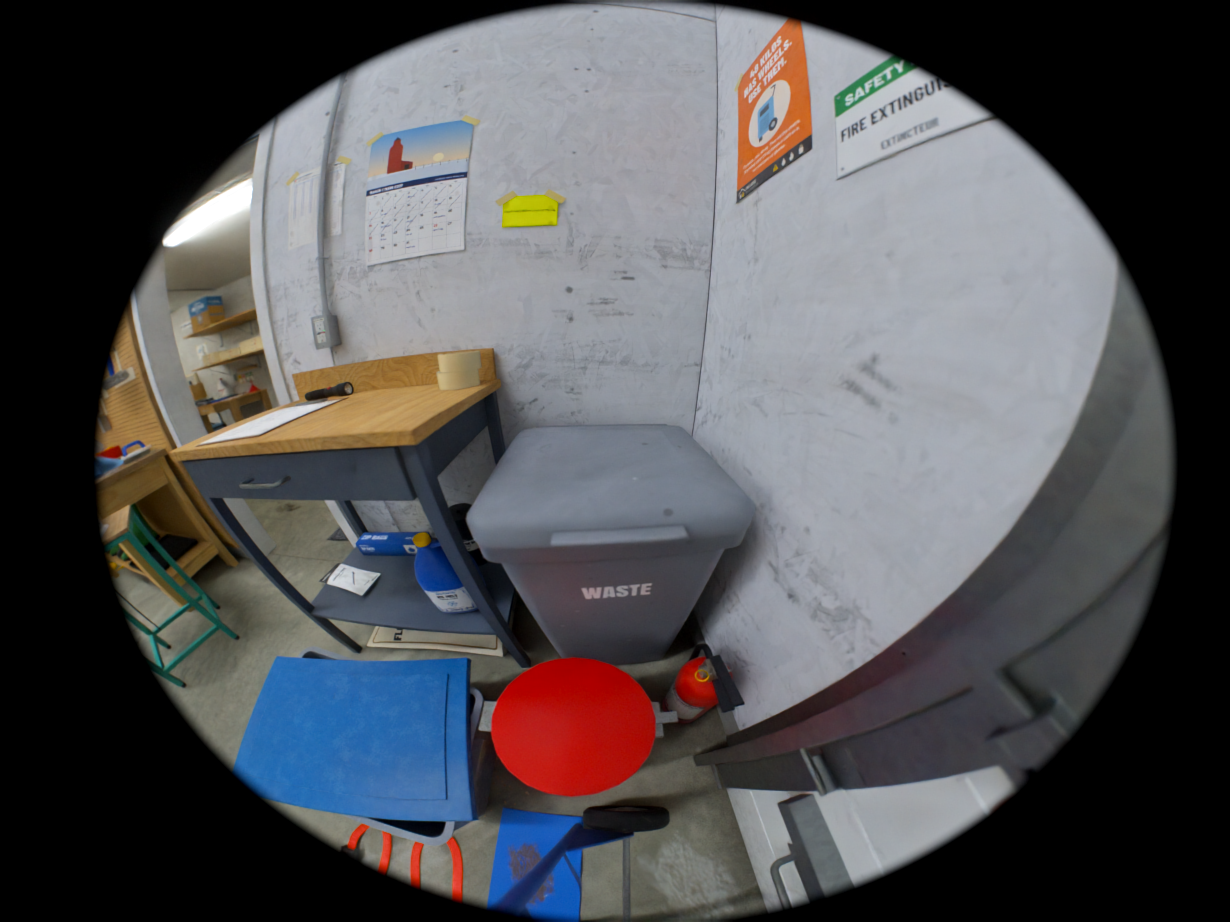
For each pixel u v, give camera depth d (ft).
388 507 2.999
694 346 2.604
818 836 0.451
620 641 2.239
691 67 0.999
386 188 1.331
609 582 1.623
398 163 1.221
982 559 0.529
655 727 1.312
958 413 0.618
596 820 1.002
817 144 0.733
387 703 1.302
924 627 0.656
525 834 0.986
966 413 0.592
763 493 1.794
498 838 0.909
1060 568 0.199
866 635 0.908
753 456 1.904
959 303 0.531
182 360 4.660
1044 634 0.191
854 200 0.733
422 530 3.249
